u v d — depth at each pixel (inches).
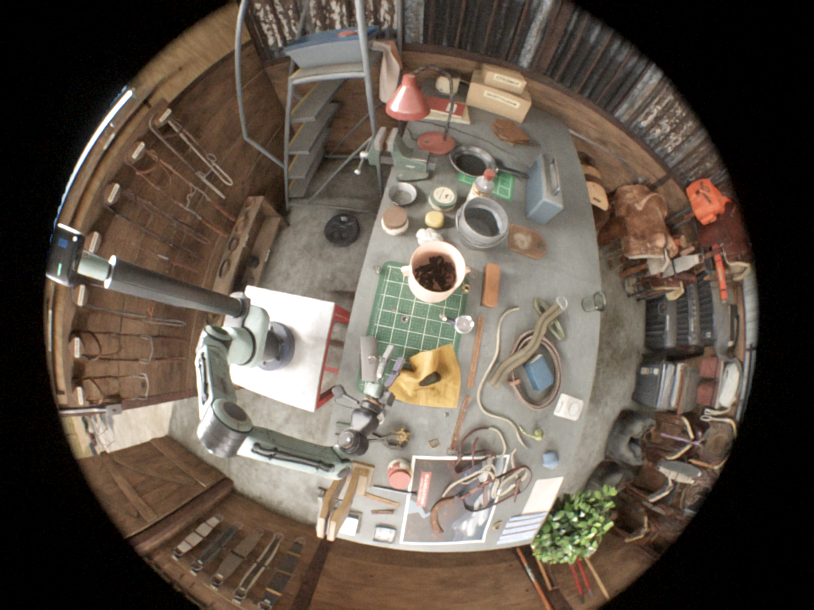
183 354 39.93
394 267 28.93
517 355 26.01
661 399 43.28
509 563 41.67
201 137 27.29
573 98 27.42
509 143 32.52
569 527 21.76
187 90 14.99
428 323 27.96
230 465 58.22
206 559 17.80
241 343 18.38
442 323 27.96
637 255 40.62
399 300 28.35
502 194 30.65
